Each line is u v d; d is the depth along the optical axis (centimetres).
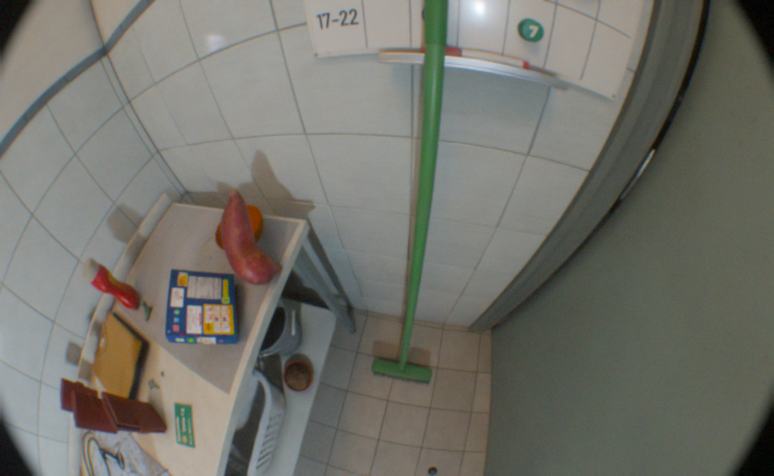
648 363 20.4
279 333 94.3
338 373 105.7
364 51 27.1
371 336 116.3
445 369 103.8
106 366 25.8
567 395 41.1
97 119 27.6
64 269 23.4
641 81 15.6
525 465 44.8
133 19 16.9
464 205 48.5
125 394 23.1
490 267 65.2
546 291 64.3
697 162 13.3
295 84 33.6
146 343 33.0
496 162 38.1
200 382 30.7
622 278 32.4
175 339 27.4
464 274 71.5
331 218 62.9
